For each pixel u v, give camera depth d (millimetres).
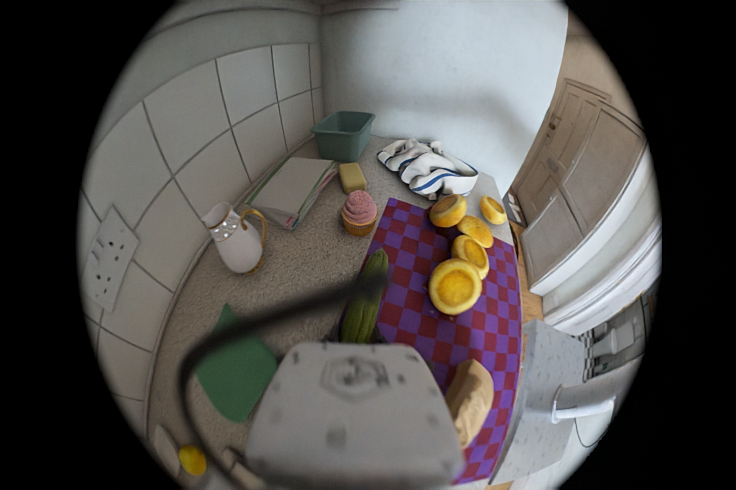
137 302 76
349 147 369
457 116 383
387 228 299
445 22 183
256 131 292
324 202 328
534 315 1024
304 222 297
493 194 399
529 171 1686
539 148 1385
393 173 397
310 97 409
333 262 257
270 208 276
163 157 106
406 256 270
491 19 113
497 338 193
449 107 374
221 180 252
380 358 99
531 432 113
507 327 201
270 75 241
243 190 322
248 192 334
